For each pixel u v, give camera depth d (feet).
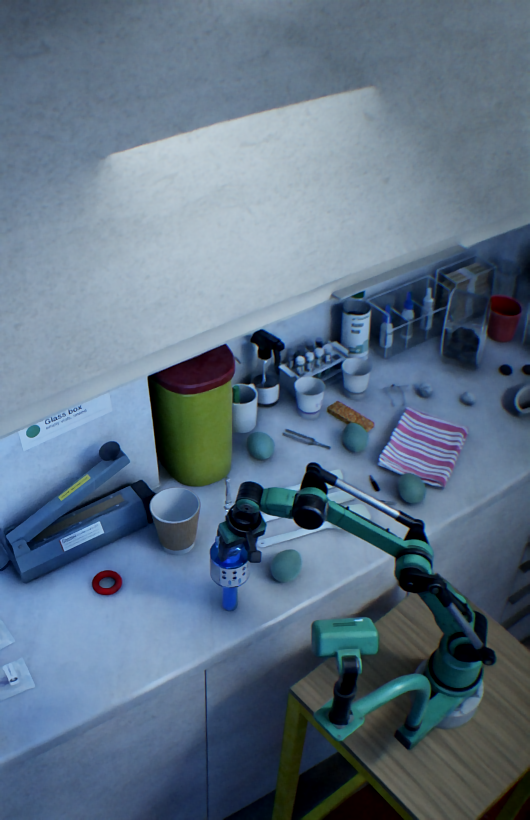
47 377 3.532
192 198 3.227
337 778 7.838
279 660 5.893
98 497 6.147
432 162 3.554
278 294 3.731
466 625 4.162
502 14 3.095
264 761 6.944
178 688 5.542
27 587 5.926
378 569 5.497
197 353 3.911
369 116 3.256
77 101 2.779
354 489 4.275
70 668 5.413
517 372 6.395
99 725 5.432
